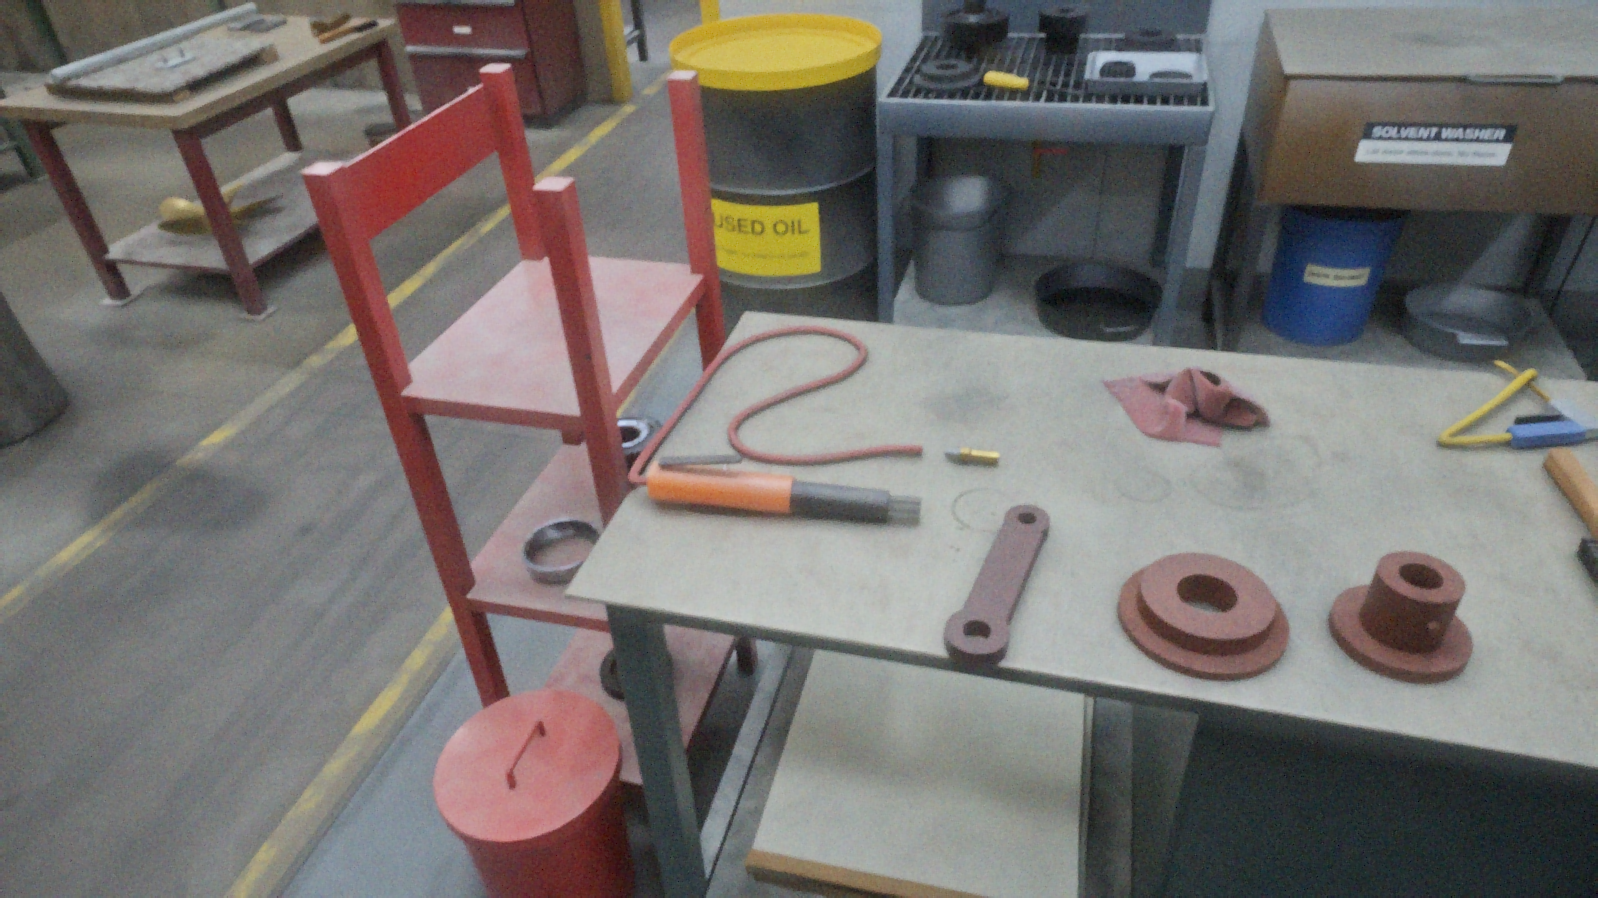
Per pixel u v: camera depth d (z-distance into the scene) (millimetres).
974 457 1359
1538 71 2289
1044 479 1334
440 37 5079
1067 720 1808
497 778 1603
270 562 2613
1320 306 2846
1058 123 2555
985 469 1357
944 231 3020
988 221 3012
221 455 3011
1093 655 1087
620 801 1699
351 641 2373
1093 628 1118
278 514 2771
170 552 2665
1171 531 1240
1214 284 3245
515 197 1694
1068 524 1259
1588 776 1004
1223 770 1213
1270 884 1305
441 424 3089
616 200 4454
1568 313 3137
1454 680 1041
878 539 1253
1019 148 3269
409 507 2768
